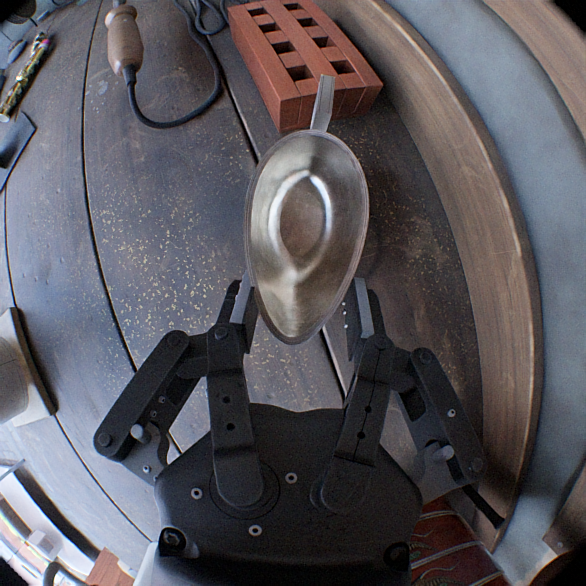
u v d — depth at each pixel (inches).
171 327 7.10
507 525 5.51
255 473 2.20
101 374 7.06
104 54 6.29
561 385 4.27
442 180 6.70
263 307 4.76
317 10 5.05
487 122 4.58
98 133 6.62
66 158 6.60
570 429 3.59
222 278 7.11
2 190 6.33
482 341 7.23
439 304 7.46
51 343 6.90
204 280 7.09
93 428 7.12
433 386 3.25
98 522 7.31
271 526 1.98
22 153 6.34
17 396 5.65
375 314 4.56
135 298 7.01
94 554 42.63
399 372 3.67
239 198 7.03
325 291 5.42
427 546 3.97
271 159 5.04
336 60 5.22
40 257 6.73
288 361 7.29
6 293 6.64
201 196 6.97
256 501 2.00
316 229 6.64
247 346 4.55
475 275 6.81
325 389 7.38
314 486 2.33
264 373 7.28
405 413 3.75
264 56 5.11
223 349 3.70
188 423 7.25
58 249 6.78
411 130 6.91
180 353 3.60
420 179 7.25
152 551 6.75
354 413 2.83
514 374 5.70
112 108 6.59
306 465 2.56
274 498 2.24
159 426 3.27
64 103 6.37
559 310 4.29
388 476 2.39
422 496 2.30
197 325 7.13
